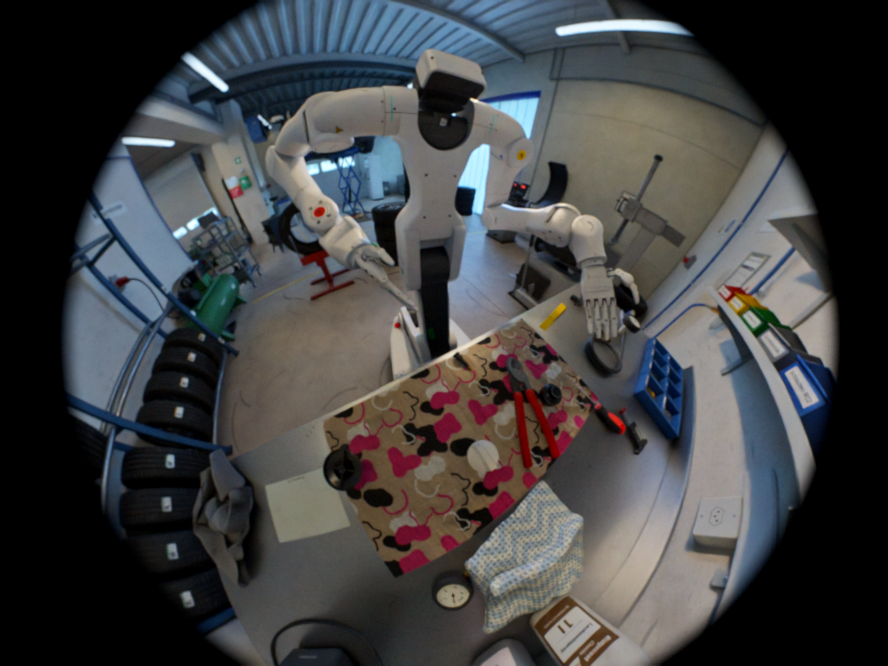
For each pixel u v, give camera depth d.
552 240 0.378
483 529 0.189
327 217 0.279
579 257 0.323
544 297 1.629
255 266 1.942
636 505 0.174
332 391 1.143
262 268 2.243
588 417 0.313
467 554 0.162
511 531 0.176
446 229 0.441
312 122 0.132
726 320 0.166
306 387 1.126
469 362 0.382
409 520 0.193
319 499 0.187
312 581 0.089
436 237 0.452
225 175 1.359
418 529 0.185
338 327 1.515
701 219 0.697
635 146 0.888
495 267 2.386
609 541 0.142
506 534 0.174
